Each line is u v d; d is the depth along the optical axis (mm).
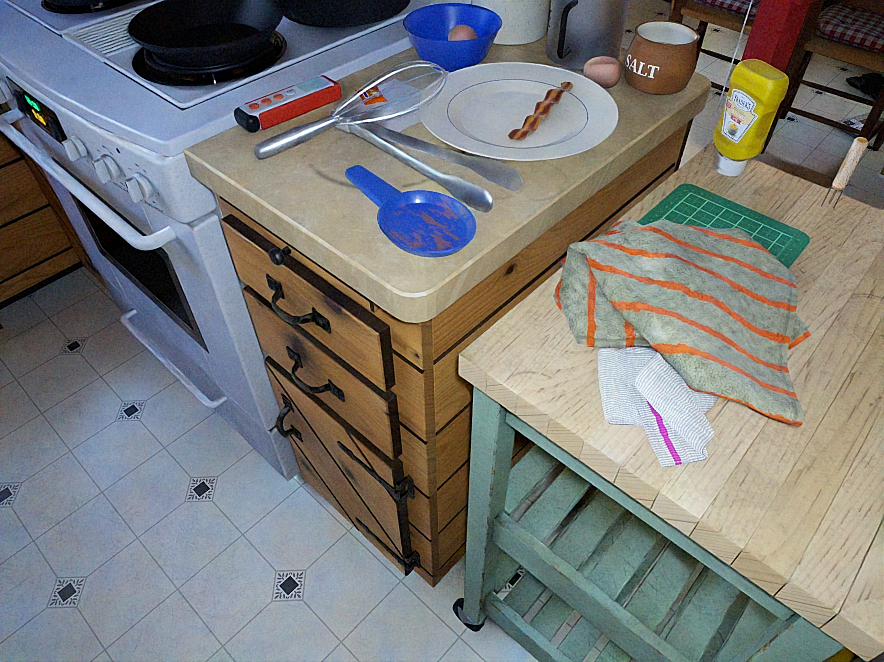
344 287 732
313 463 1250
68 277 2006
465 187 713
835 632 488
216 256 962
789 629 543
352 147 821
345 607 1303
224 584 1336
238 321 1065
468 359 651
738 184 866
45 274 1852
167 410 1648
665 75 883
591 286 688
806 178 2375
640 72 895
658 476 557
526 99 893
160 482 1503
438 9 998
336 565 1365
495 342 667
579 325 665
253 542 1400
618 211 971
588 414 604
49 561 1368
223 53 878
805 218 814
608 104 852
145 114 856
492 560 1004
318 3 962
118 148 867
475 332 803
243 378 1174
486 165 760
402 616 1291
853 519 527
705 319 640
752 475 557
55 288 1971
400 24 1062
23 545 1393
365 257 670
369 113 878
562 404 613
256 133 847
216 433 1599
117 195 1089
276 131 850
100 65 964
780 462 566
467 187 711
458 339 777
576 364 646
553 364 646
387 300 657
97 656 1235
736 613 1098
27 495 1478
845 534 518
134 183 863
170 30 975
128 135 841
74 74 944
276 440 1318
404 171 782
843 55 2112
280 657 1237
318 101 881
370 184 744
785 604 512
